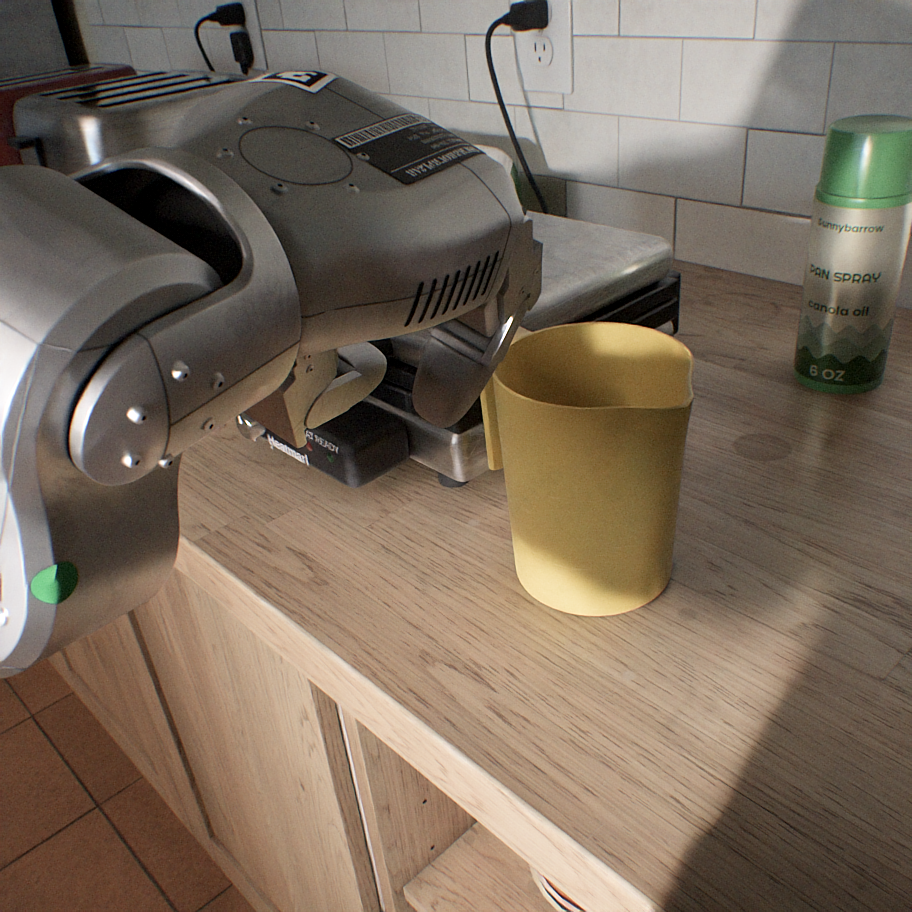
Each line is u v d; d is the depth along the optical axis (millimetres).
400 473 638
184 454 690
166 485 196
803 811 378
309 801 776
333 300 203
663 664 457
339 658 482
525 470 456
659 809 385
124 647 1081
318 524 593
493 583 524
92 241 156
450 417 312
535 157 1048
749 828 374
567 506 451
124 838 1475
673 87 881
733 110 845
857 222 610
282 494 628
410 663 474
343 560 556
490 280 241
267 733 812
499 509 589
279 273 183
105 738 1666
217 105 221
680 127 893
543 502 458
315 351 216
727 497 577
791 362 730
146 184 200
